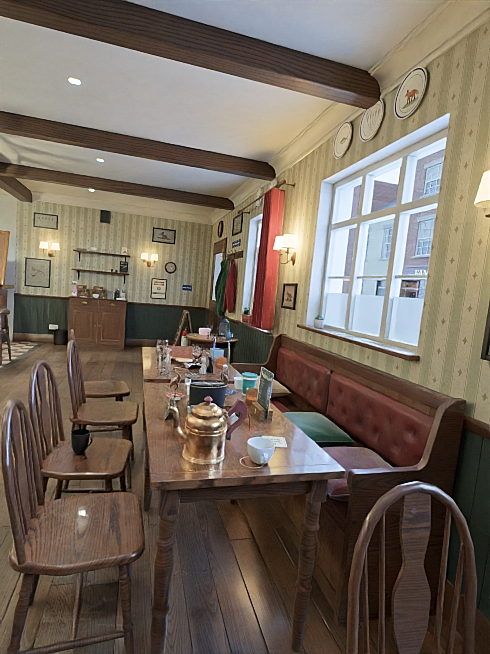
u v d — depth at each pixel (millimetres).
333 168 2816
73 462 1737
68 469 1671
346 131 2652
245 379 2047
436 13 1734
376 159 2420
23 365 5129
